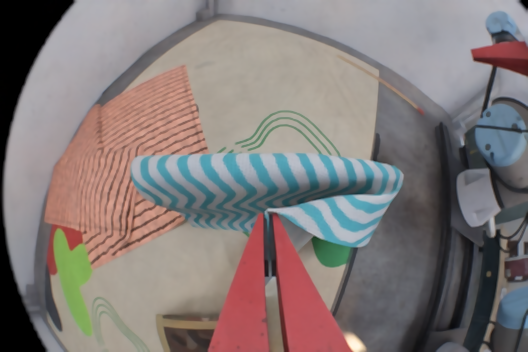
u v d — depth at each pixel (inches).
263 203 5.51
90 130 6.49
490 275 20.72
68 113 4.88
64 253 4.26
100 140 6.71
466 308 8.32
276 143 9.84
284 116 10.54
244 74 11.08
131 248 6.28
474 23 5.50
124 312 5.12
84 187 5.41
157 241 6.94
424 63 13.93
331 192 5.16
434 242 10.52
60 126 4.42
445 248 9.99
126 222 6.22
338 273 8.48
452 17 6.76
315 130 10.70
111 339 4.02
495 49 2.23
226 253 7.65
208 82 10.25
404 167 11.71
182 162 3.17
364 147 11.21
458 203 10.47
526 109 2.89
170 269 6.74
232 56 11.57
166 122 8.59
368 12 11.35
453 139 15.76
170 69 9.85
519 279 15.21
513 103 3.53
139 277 6.10
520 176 4.35
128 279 5.85
